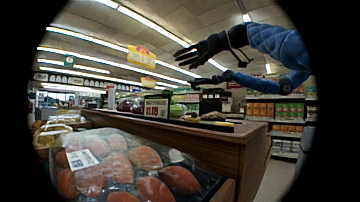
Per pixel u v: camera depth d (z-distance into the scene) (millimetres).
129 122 606
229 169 279
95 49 5863
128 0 2956
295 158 2092
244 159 259
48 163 409
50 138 522
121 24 3985
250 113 2829
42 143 495
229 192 233
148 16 3611
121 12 3403
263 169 565
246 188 293
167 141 422
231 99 3347
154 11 3392
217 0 2861
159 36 4746
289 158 2175
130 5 3140
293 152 2147
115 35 4656
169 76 10933
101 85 13444
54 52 5871
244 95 3287
